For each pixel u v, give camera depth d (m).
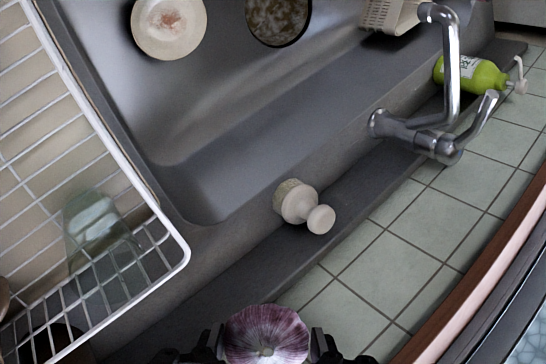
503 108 0.652
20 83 0.296
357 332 0.398
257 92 0.685
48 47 0.217
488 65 0.634
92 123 0.248
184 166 0.606
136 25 0.507
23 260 0.325
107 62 0.508
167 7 0.537
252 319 0.229
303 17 0.725
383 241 0.499
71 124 0.336
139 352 0.416
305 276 0.486
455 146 0.504
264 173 0.544
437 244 0.467
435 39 0.747
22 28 0.271
